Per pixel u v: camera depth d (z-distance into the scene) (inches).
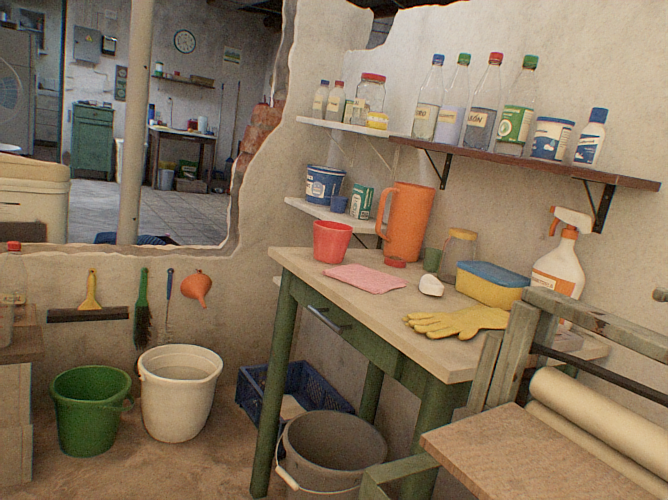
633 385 22.27
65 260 65.70
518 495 19.88
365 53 72.88
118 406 62.94
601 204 43.42
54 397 59.29
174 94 259.88
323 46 75.34
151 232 170.37
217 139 276.24
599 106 43.77
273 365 56.60
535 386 25.58
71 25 228.49
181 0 248.60
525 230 49.94
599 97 43.78
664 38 39.45
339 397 75.53
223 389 83.19
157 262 72.07
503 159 44.52
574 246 45.58
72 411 59.64
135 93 72.78
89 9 230.20
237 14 264.18
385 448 56.42
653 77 40.10
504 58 52.28
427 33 62.03
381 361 39.31
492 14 53.64
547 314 26.71
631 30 41.57
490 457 21.92
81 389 66.46
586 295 44.59
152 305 73.59
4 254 61.99
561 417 25.09
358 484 53.00
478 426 23.98
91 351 70.98
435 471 36.95
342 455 62.31
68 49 230.60
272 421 58.47
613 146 42.72
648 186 38.61
